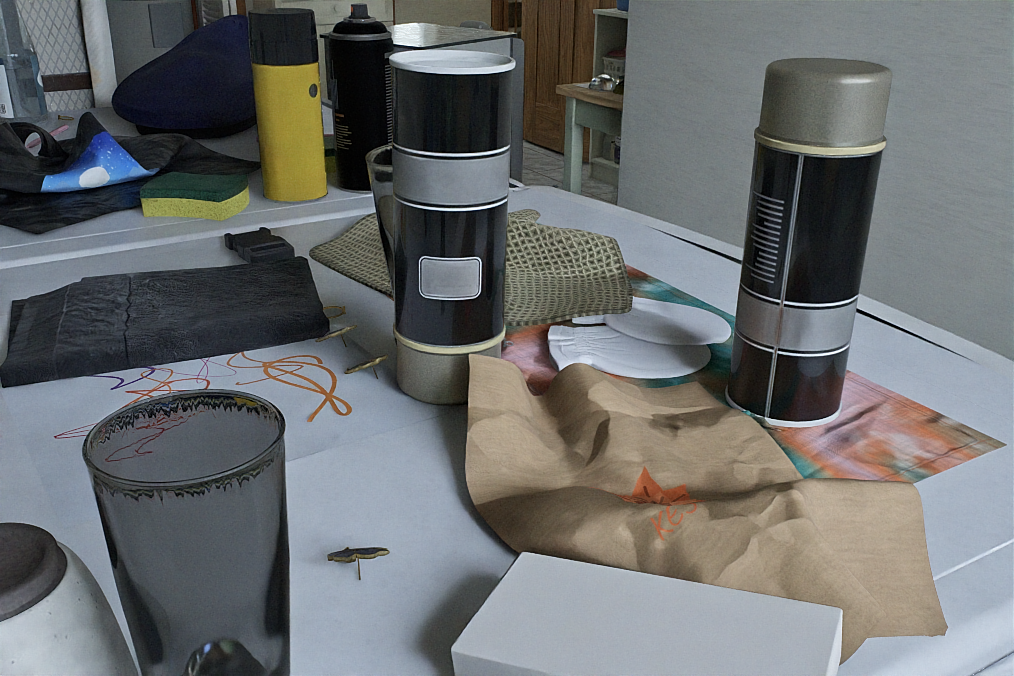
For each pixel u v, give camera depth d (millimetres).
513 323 683
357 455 524
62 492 488
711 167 2133
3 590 313
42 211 936
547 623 366
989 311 1631
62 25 1430
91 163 997
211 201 923
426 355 562
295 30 920
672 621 360
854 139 490
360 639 393
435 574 432
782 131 500
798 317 528
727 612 361
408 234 538
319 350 646
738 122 2036
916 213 1713
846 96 480
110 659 342
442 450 530
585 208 961
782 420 553
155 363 617
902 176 1722
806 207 504
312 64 944
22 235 883
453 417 564
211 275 729
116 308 669
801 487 401
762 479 501
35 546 342
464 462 519
